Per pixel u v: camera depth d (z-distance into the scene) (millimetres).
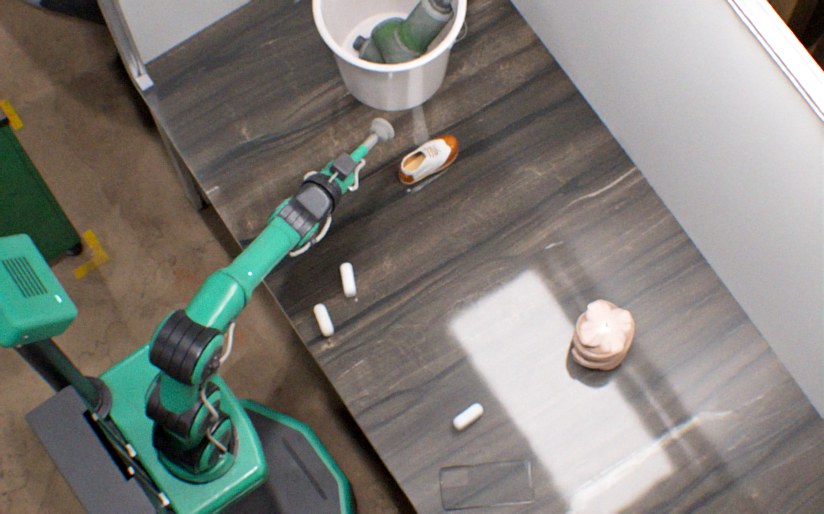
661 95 2781
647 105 2872
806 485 2923
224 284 2366
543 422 2965
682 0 2466
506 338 3015
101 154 3906
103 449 2420
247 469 2708
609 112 3080
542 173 3115
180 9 3091
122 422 2734
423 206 3096
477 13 3221
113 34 2994
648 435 2956
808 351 2834
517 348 3009
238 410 2740
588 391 2982
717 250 2972
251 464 2710
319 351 3009
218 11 3191
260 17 3222
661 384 2985
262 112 3158
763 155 2526
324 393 3720
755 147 2537
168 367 2316
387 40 3060
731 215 2805
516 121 3148
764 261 2785
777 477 2929
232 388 3725
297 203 2550
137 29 3056
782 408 2969
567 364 2998
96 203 3867
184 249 3829
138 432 2728
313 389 3723
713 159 2731
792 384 2983
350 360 3004
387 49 3058
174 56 3197
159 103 3166
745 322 3020
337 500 3391
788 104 2334
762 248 2758
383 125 2720
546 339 3013
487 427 2963
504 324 3023
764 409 2968
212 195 3106
